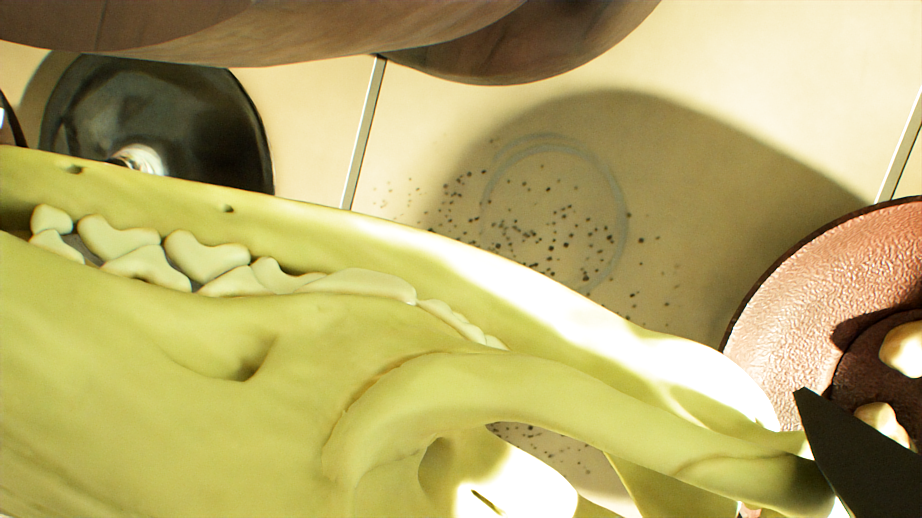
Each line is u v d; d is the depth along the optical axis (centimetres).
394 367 11.6
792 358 31.7
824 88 30.9
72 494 11.0
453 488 12.8
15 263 11.0
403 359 11.7
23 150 12.4
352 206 35.4
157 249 12.3
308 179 35.5
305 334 12.1
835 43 30.5
